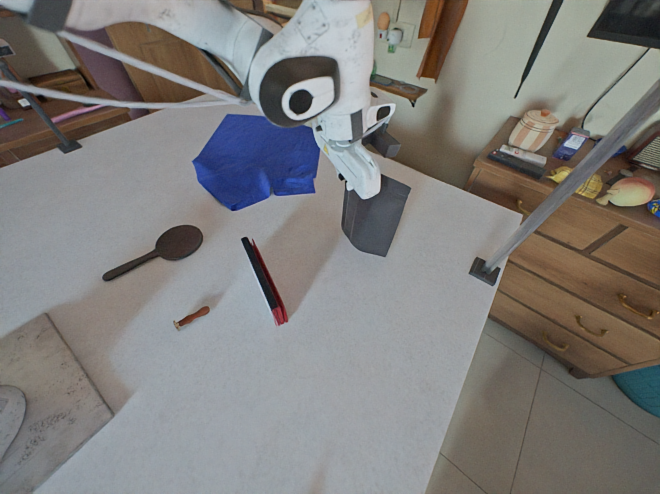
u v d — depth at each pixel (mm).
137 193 773
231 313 541
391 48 1162
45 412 413
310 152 941
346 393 453
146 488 370
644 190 662
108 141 951
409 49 1178
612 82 854
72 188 779
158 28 1274
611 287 836
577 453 990
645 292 783
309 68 292
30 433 396
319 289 583
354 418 430
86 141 947
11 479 363
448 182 1443
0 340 482
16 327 509
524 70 941
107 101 254
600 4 779
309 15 279
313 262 630
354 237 647
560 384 1143
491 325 1308
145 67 245
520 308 1118
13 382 439
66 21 194
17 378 443
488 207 778
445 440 1004
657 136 781
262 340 507
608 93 873
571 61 884
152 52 1302
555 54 898
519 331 1204
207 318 532
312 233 691
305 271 613
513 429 1033
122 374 462
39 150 1005
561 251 869
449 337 522
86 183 795
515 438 1014
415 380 469
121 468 382
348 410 437
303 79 292
